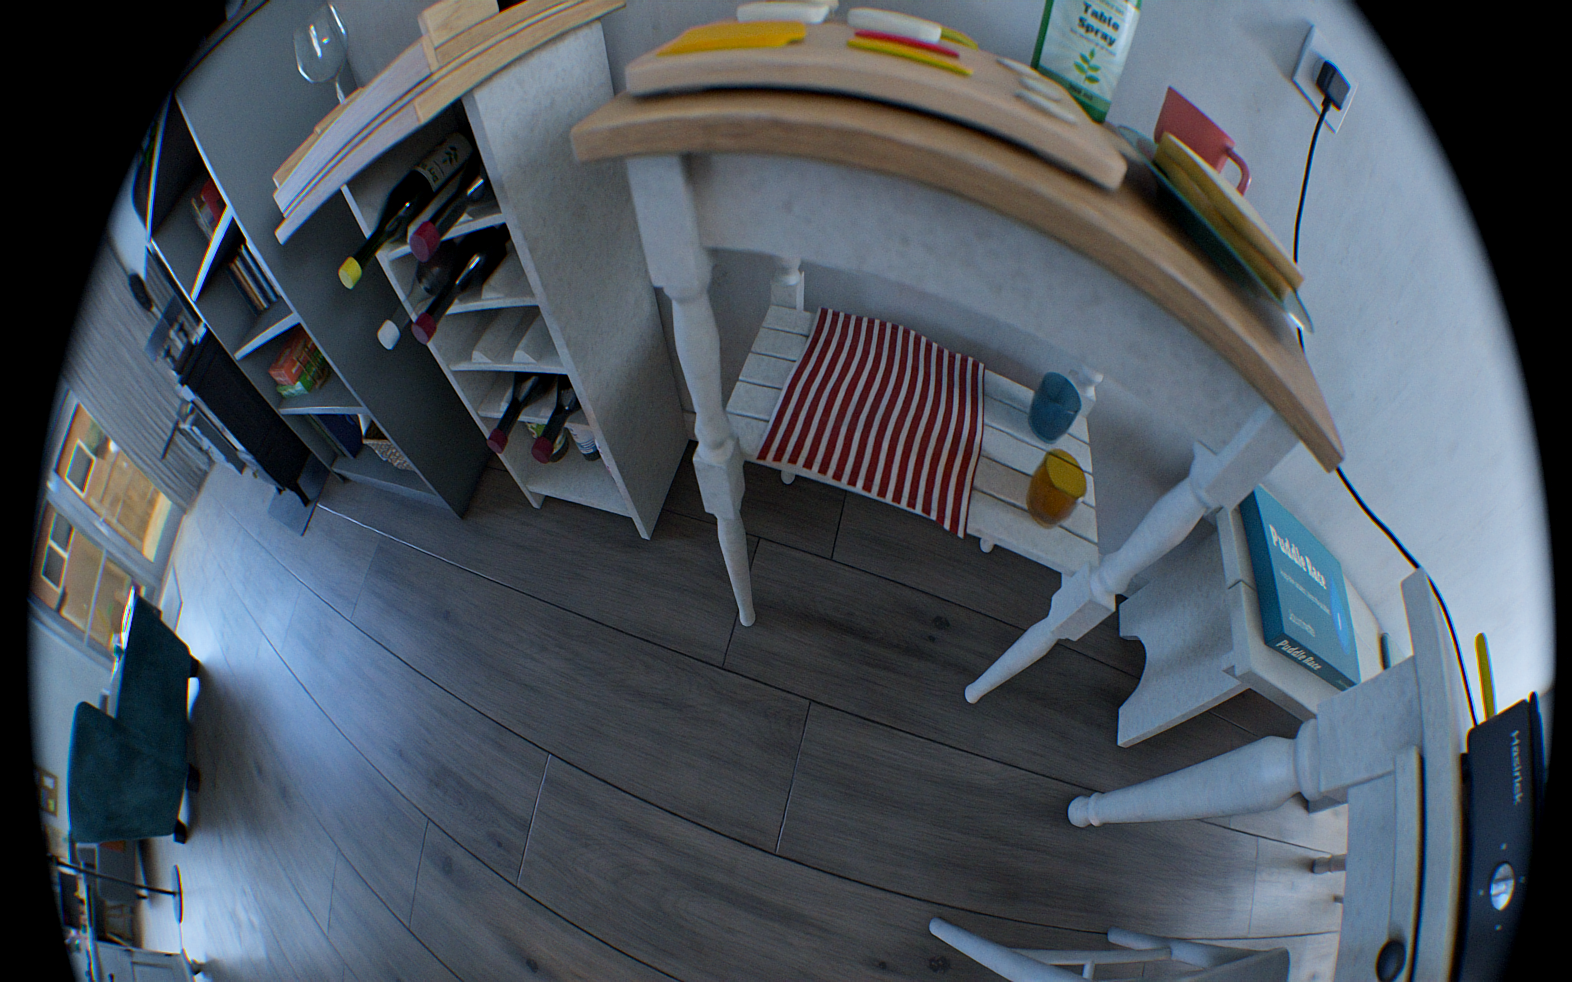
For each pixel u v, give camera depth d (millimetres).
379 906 673
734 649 854
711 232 247
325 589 902
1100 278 182
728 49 146
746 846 756
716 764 795
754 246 251
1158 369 205
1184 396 206
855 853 753
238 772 708
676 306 305
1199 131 145
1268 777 291
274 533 987
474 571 905
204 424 743
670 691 831
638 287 604
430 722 803
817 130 154
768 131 159
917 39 157
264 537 988
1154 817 510
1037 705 824
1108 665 847
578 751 797
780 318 566
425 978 641
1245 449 192
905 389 528
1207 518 532
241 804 678
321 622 871
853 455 494
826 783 787
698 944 707
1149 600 763
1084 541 473
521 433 811
